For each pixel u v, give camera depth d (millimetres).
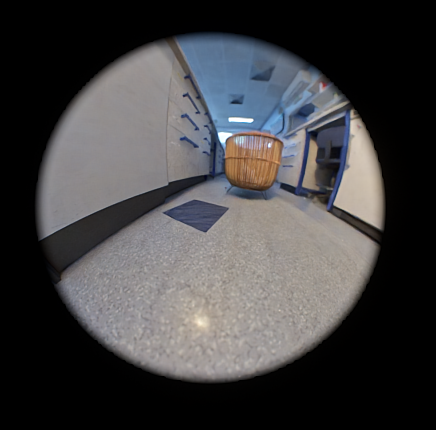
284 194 918
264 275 148
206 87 1655
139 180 280
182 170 581
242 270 163
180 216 358
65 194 77
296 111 1247
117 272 122
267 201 607
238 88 1591
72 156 76
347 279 74
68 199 84
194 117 570
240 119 3358
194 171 789
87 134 89
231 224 325
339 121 274
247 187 605
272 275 145
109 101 96
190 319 83
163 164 391
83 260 108
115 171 187
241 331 68
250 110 2579
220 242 241
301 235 254
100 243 170
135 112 178
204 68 1013
